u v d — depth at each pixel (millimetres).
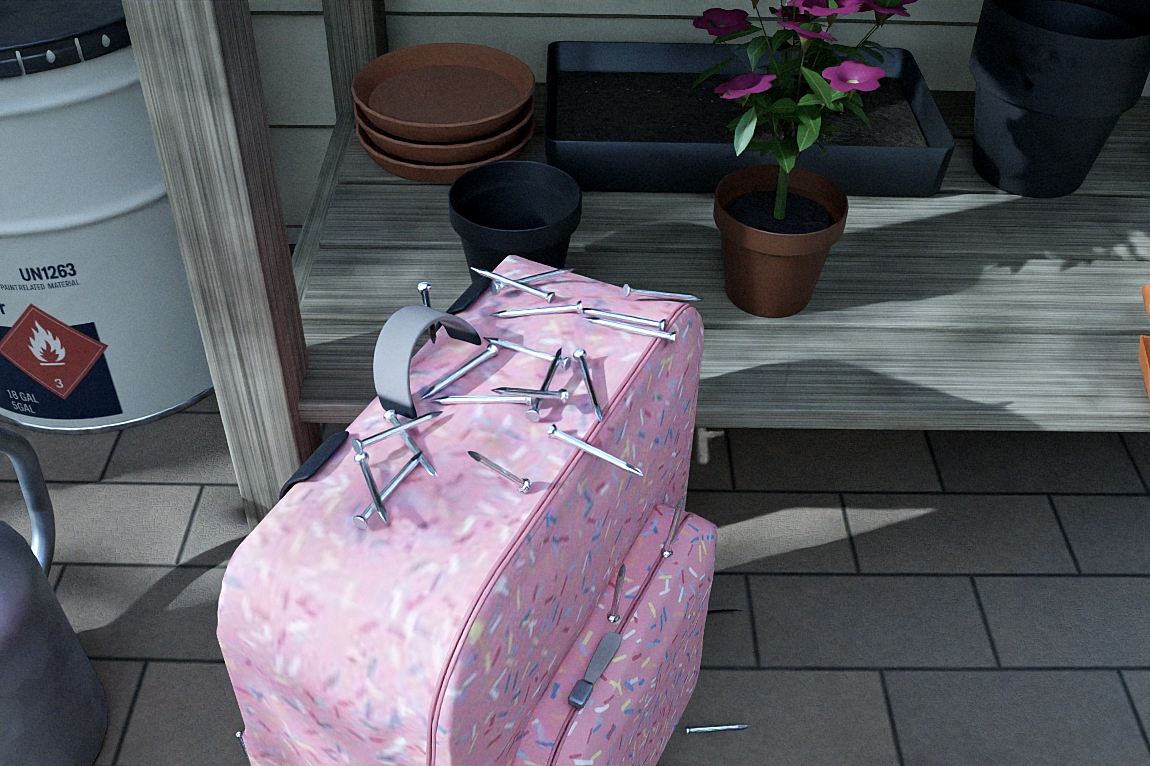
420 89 1090
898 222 1018
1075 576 1030
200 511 1074
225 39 639
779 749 897
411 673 495
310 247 1011
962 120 1161
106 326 1075
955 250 988
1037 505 1095
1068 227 1018
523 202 930
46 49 903
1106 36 1037
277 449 830
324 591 509
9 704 772
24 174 959
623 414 586
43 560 941
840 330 914
